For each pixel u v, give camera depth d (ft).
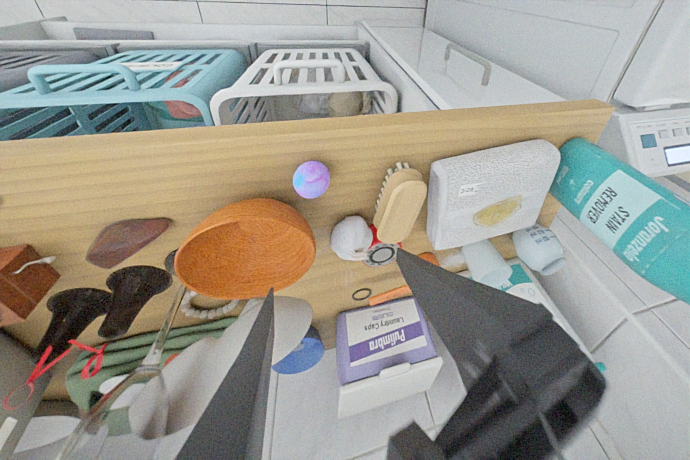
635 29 1.221
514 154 0.960
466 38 2.639
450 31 2.951
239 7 3.021
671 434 1.050
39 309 0.871
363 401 1.182
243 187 0.837
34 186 0.677
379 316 1.338
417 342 1.257
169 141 0.724
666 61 1.143
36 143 0.685
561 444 0.286
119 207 0.764
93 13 2.727
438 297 0.430
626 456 1.221
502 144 1.042
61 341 0.795
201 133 0.766
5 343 0.859
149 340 1.039
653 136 1.307
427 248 1.270
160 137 0.738
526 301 0.363
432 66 1.609
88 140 0.708
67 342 0.805
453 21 2.873
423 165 0.989
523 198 1.038
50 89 1.180
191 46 2.102
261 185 0.851
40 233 0.743
